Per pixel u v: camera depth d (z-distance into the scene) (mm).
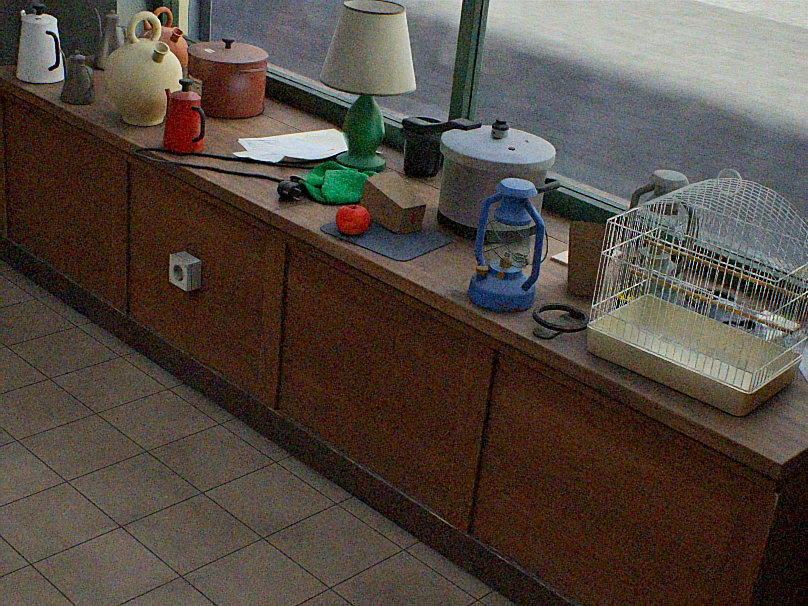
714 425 1990
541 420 2271
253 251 2760
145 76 2965
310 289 2651
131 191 3050
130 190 3052
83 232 3257
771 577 2056
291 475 2745
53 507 2554
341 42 2777
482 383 2338
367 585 2426
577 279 2385
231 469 2743
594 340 2157
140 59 2969
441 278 2406
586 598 2297
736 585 2037
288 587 2397
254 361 2856
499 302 2287
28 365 3067
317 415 2738
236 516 2588
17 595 2300
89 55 3756
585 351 2183
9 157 3441
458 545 2493
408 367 2491
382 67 2765
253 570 2433
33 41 3255
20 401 2912
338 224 2532
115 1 3593
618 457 2164
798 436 1985
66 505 2565
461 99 2917
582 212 2740
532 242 2620
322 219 2621
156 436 2834
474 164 2519
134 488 2642
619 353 2131
